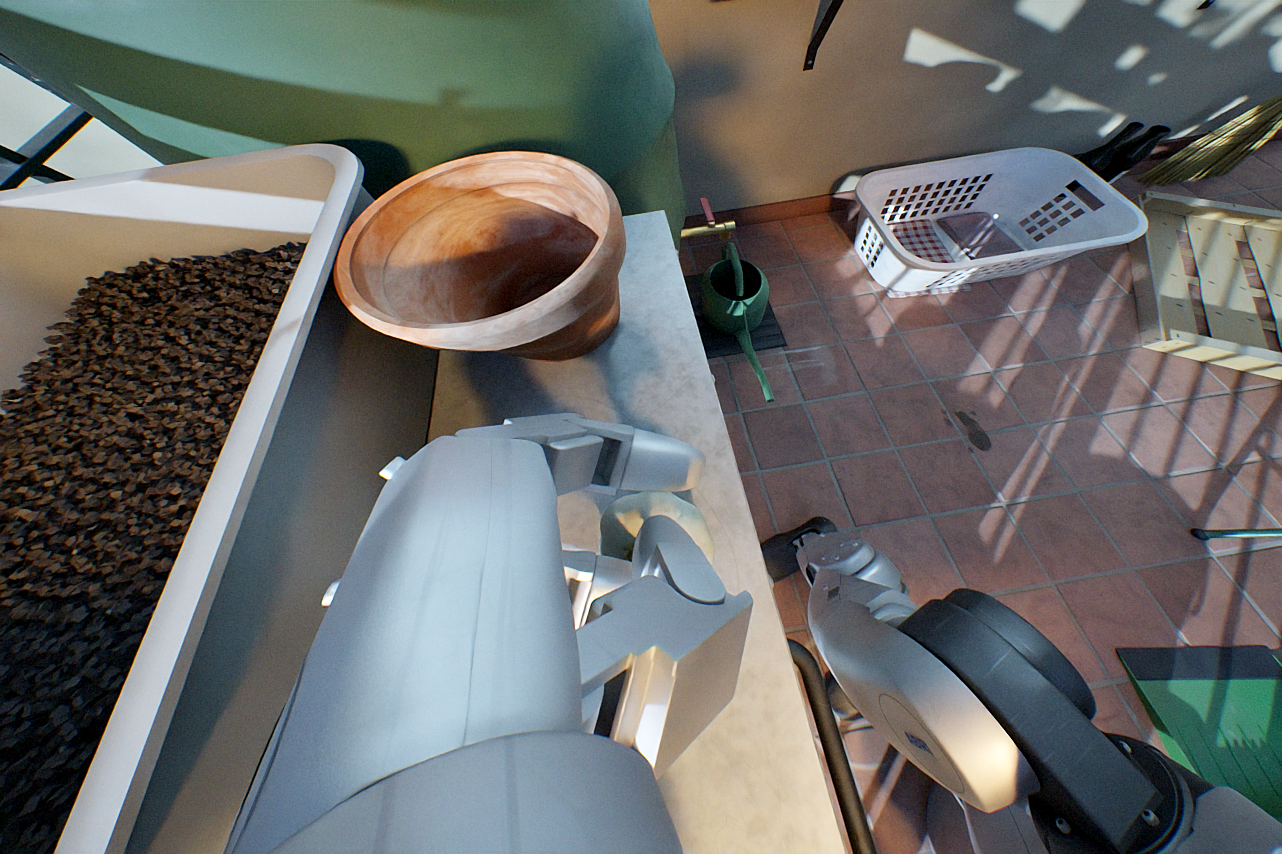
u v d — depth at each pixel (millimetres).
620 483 152
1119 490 864
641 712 84
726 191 1209
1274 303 1065
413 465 98
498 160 205
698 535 166
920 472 913
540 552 79
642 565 128
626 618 92
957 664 269
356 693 54
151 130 252
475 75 253
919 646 288
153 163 835
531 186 220
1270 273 1114
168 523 176
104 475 181
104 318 230
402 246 202
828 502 895
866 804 651
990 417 967
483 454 104
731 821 145
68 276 246
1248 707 674
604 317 220
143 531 168
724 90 887
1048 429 942
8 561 165
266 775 52
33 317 234
